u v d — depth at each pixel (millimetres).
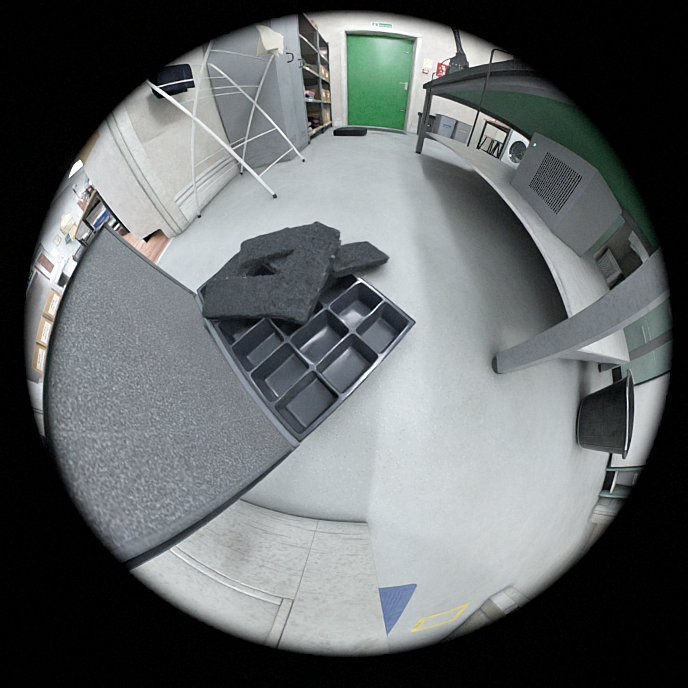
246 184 754
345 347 366
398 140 1222
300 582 72
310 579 81
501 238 563
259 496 267
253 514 216
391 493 277
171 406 110
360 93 1140
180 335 203
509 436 300
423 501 264
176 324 208
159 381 114
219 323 320
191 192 559
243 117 460
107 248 80
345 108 1375
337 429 332
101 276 68
